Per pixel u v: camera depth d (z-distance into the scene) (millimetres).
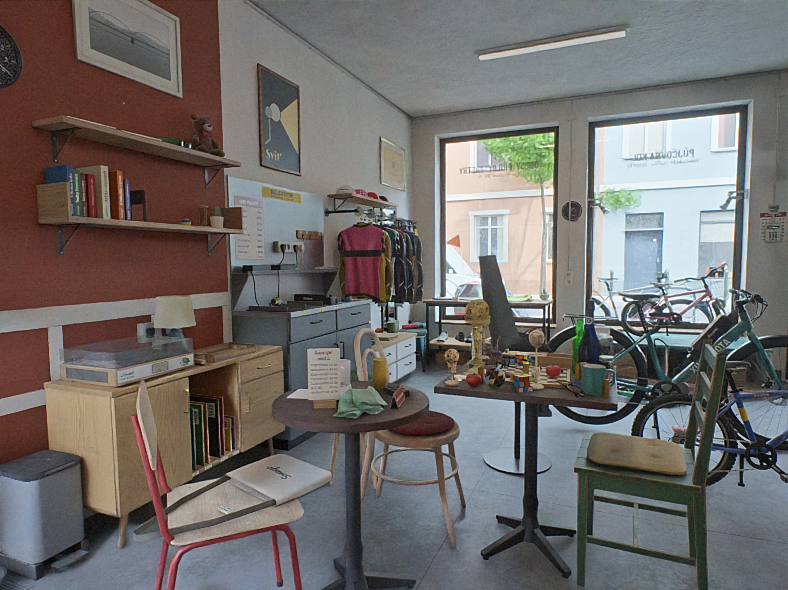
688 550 2088
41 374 2200
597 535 2209
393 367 4730
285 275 3832
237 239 3323
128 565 2025
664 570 1956
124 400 2074
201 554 2096
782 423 3667
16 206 2092
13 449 2101
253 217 3468
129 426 2098
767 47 4245
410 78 4879
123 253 2560
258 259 3531
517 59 4445
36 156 2161
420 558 2052
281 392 3081
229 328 3285
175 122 2848
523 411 4021
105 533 2267
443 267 6431
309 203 4118
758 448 2498
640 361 3427
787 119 4770
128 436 2095
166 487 1654
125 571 1985
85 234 2371
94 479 2109
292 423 1526
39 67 2165
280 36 3734
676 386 3326
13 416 2099
